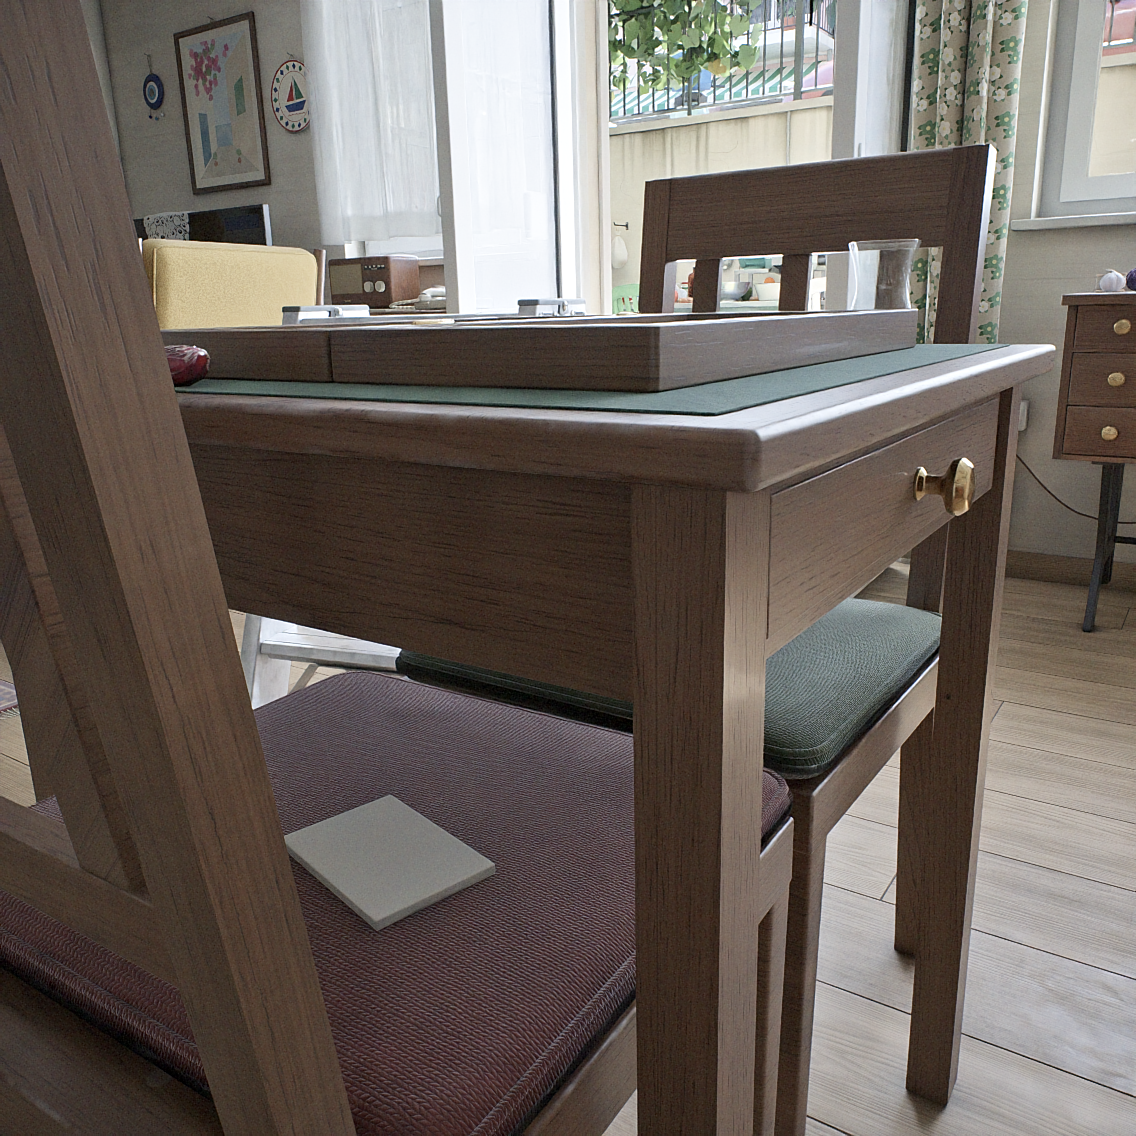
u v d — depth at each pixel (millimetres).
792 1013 755
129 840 333
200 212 3884
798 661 838
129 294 237
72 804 336
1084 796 1523
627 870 540
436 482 442
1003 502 793
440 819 594
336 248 3860
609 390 448
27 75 211
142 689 258
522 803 609
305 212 3909
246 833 288
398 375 518
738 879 406
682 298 5996
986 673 828
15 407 242
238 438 464
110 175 229
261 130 3915
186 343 612
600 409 382
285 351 563
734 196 1084
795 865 720
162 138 4288
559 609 419
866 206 1004
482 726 726
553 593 419
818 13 5949
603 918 500
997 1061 1001
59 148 219
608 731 738
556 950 475
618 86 6813
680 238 1128
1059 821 1453
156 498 250
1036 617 2371
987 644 821
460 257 2777
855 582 515
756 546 377
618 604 401
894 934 1205
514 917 498
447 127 2678
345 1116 341
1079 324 2107
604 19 3239
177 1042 433
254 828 290
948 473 562
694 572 364
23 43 210
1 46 206
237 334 583
